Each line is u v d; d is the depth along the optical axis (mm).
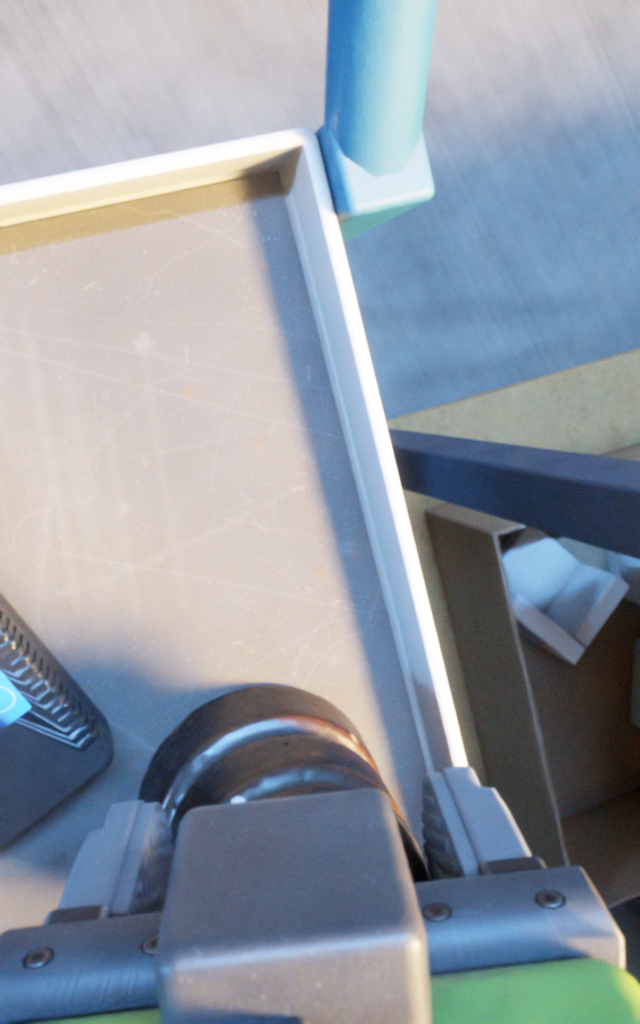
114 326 243
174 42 1063
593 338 1262
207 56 1075
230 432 255
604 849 975
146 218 242
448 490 686
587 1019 117
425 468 718
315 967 105
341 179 228
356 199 228
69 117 1040
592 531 502
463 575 905
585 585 958
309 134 231
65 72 1033
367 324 1168
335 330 251
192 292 247
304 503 263
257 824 130
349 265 1153
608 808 1045
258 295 252
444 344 1201
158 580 254
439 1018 119
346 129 220
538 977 125
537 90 1197
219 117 1087
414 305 1183
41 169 1038
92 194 229
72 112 1040
